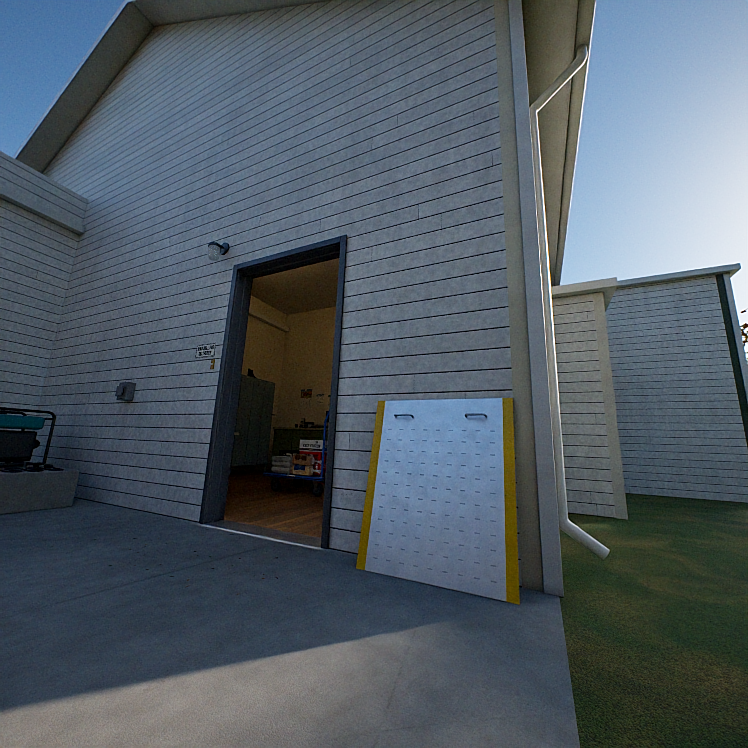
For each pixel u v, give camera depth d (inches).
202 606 49.57
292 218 107.58
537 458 63.43
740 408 201.94
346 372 86.83
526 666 38.70
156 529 89.66
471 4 93.29
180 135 150.91
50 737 27.31
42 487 107.02
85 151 197.19
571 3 88.99
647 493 212.73
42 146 211.77
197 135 144.33
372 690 33.96
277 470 170.07
